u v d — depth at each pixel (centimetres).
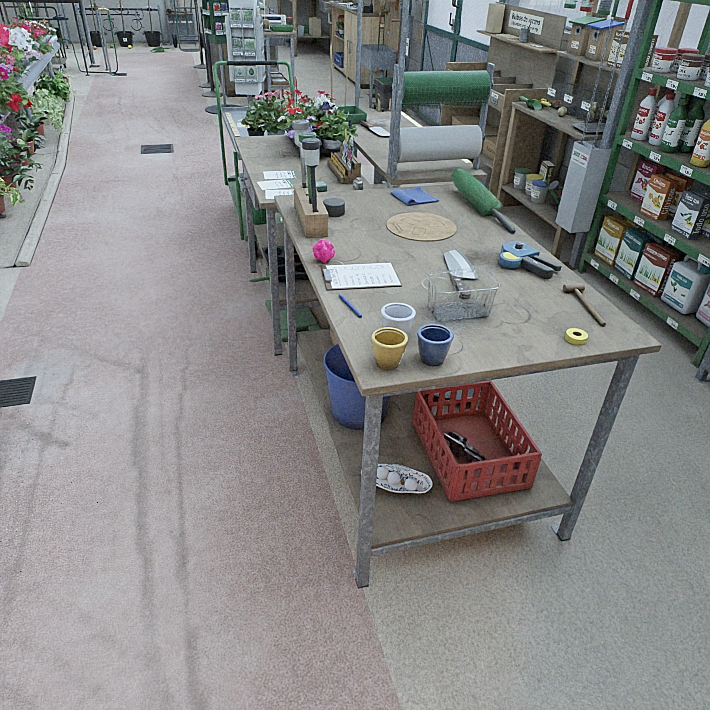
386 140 306.6
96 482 223.9
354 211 228.6
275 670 169.1
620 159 391.4
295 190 221.6
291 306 263.9
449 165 276.2
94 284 347.2
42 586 188.0
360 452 213.5
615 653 176.6
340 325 161.4
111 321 315.4
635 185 345.1
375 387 139.9
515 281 185.9
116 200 454.5
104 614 181.1
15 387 267.3
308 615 183.1
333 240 206.2
